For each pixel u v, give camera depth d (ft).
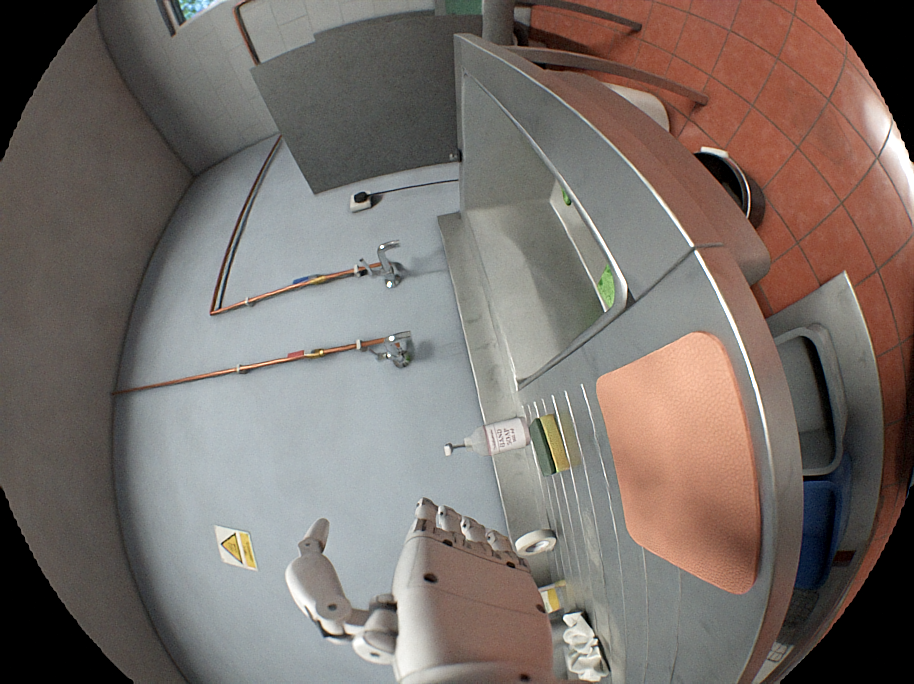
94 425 1.560
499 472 1.986
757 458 0.213
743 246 0.629
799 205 0.896
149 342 2.657
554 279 2.336
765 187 1.213
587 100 0.566
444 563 0.288
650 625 0.342
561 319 2.179
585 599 0.863
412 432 2.205
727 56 0.816
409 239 3.040
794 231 1.036
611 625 0.559
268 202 3.625
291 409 2.288
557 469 1.076
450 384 2.366
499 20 1.689
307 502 1.922
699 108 1.552
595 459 0.831
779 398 0.217
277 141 4.488
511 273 2.372
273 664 0.897
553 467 1.083
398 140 3.101
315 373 2.435
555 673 0.992
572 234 2.480
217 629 0.962
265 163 4.083
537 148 0.812
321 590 0.209
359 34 1.620
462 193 2.615
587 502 0.907
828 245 0.690
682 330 0.400
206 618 1.004
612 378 0.668
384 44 1.809
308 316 2.691
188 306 2.874
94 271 1.921
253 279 2.959
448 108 2.778
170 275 3.209
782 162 0.909
